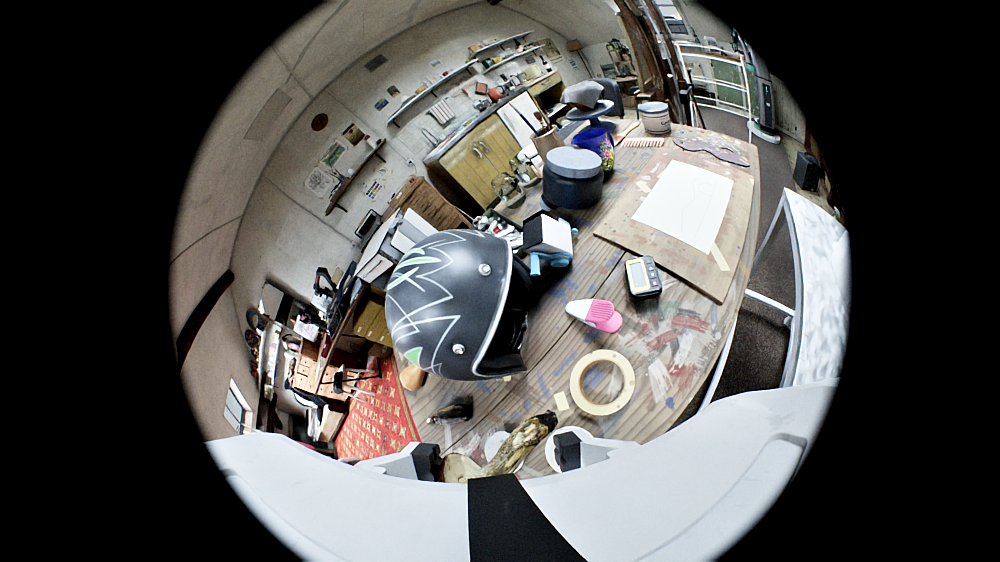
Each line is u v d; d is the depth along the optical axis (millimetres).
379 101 1290
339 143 1300
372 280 1289
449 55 1307
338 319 1443
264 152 649
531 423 83
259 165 688
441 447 374
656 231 330
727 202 243
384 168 1750
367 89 1124
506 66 1692
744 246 208
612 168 460
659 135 434
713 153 293
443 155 1590
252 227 963
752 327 511
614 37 1230
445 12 794
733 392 467
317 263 1727
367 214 1779
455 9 799
